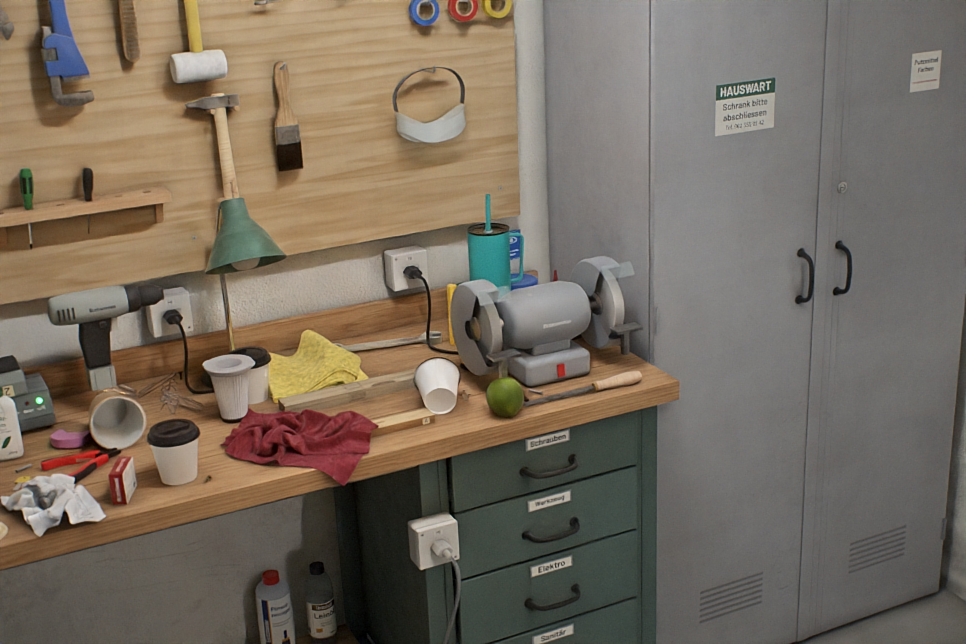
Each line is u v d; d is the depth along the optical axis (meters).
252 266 2.563
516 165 3.047
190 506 2.290
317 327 2.959
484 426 2.525
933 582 3.504
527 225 3.155
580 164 2.976
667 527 3.021
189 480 2.348
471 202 3.023
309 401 2.617
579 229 3.038
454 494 2.571
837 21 2.803
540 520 2.685
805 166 2.887
